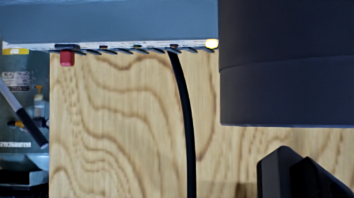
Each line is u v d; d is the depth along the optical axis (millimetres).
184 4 337
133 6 343
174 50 401
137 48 379
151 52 563
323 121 90
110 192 571
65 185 584
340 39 88
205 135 547
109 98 574
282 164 154
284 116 95
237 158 538
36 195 3785
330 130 516
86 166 578
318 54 90
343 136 513
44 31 365
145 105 563
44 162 3752
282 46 95
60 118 587
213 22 344
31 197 3741
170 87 557
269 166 155
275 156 156
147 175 561
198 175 548
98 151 575
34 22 361
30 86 3727
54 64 591
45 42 373
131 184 565
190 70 552
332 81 89
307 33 92
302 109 92
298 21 93
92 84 579
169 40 361
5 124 3756
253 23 100
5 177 3898
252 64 101
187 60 553
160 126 559
